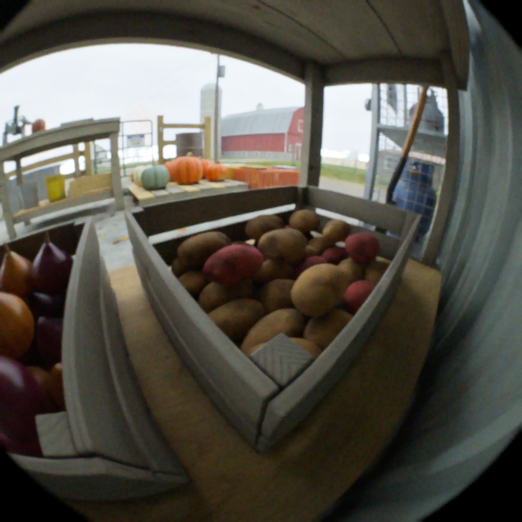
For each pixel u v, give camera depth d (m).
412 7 0.105
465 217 0.380
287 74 0.536
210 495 0.065
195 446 0.113
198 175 1.966
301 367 0.071
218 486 0.076
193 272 0.301
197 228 1.177
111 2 0.120
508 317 0.062
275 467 0.097
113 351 0.132
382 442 0.100
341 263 0.354
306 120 0.628
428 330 0.230
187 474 0.080
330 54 0.456
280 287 0.280
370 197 0.944
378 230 0.697
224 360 0.074
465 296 0.203
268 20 0.310
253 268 0.270
